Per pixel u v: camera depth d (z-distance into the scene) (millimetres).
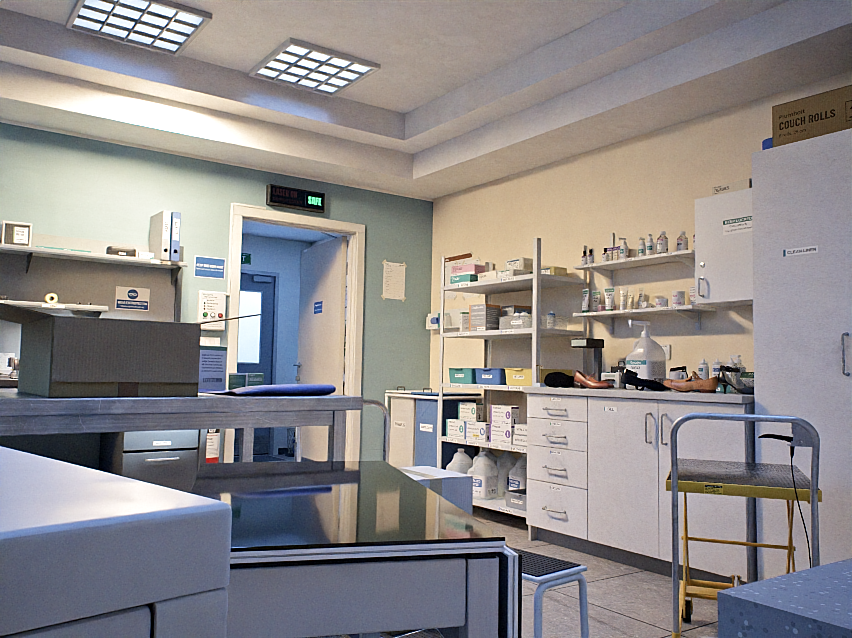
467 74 4729
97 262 4786
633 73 4056
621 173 4727
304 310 6669
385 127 5367
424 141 5464
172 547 227
